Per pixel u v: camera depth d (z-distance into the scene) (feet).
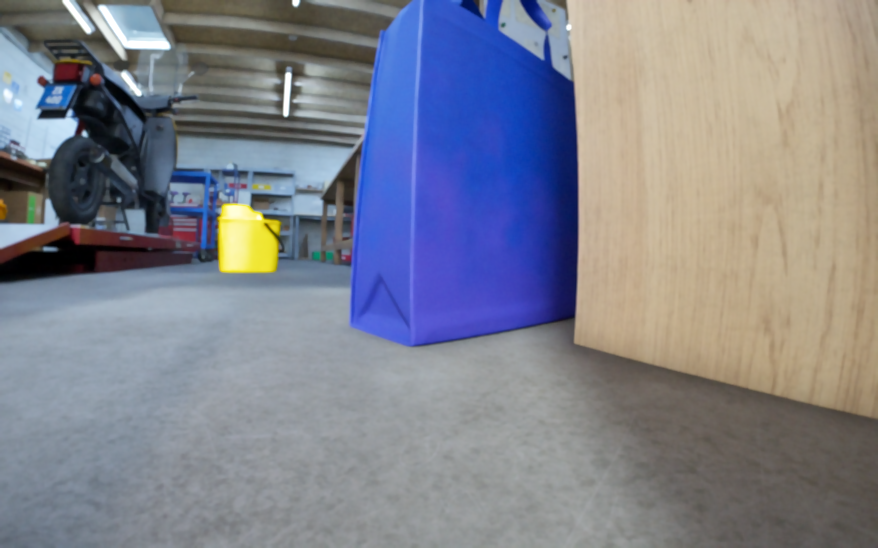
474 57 1.318
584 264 1.188
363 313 1.435
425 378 0.842
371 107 1.450
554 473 0.433
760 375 0.636
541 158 1.608
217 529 0.281
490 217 1.371
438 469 0.450
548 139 1.655
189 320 1.315
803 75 0.525
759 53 0.608
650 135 0.931
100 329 0.986
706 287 0.783
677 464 0.418
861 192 0.447
